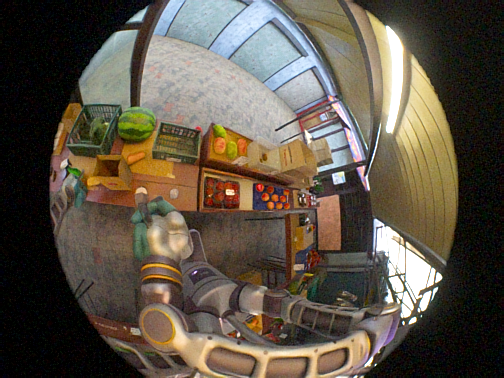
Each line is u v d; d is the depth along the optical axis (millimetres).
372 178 1720
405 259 609
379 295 362
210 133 758
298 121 5503
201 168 789
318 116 4807
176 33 954
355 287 2663
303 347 57
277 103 4165
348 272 3057
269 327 929
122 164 293
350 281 2923
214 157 813
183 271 623
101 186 304
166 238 175
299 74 3164
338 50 484
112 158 250
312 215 4401
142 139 470
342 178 3850
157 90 1174
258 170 1108
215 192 827
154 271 112
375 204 1771
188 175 739
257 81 3508
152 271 111
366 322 63
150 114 427
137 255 139
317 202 2165
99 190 290
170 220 193
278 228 2755
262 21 1178
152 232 152
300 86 3770
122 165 295
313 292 1987
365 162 1614
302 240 1500
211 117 1952
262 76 3447
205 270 610
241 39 1854
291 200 1593
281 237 2787
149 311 59
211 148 804
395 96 172
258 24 1297
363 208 3137
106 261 481
